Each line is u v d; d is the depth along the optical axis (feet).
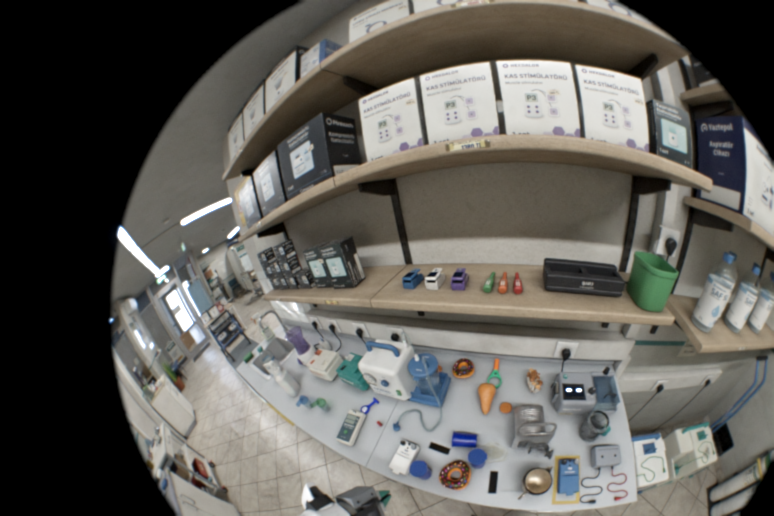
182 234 3.675
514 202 1.735
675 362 2.121
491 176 1.641
